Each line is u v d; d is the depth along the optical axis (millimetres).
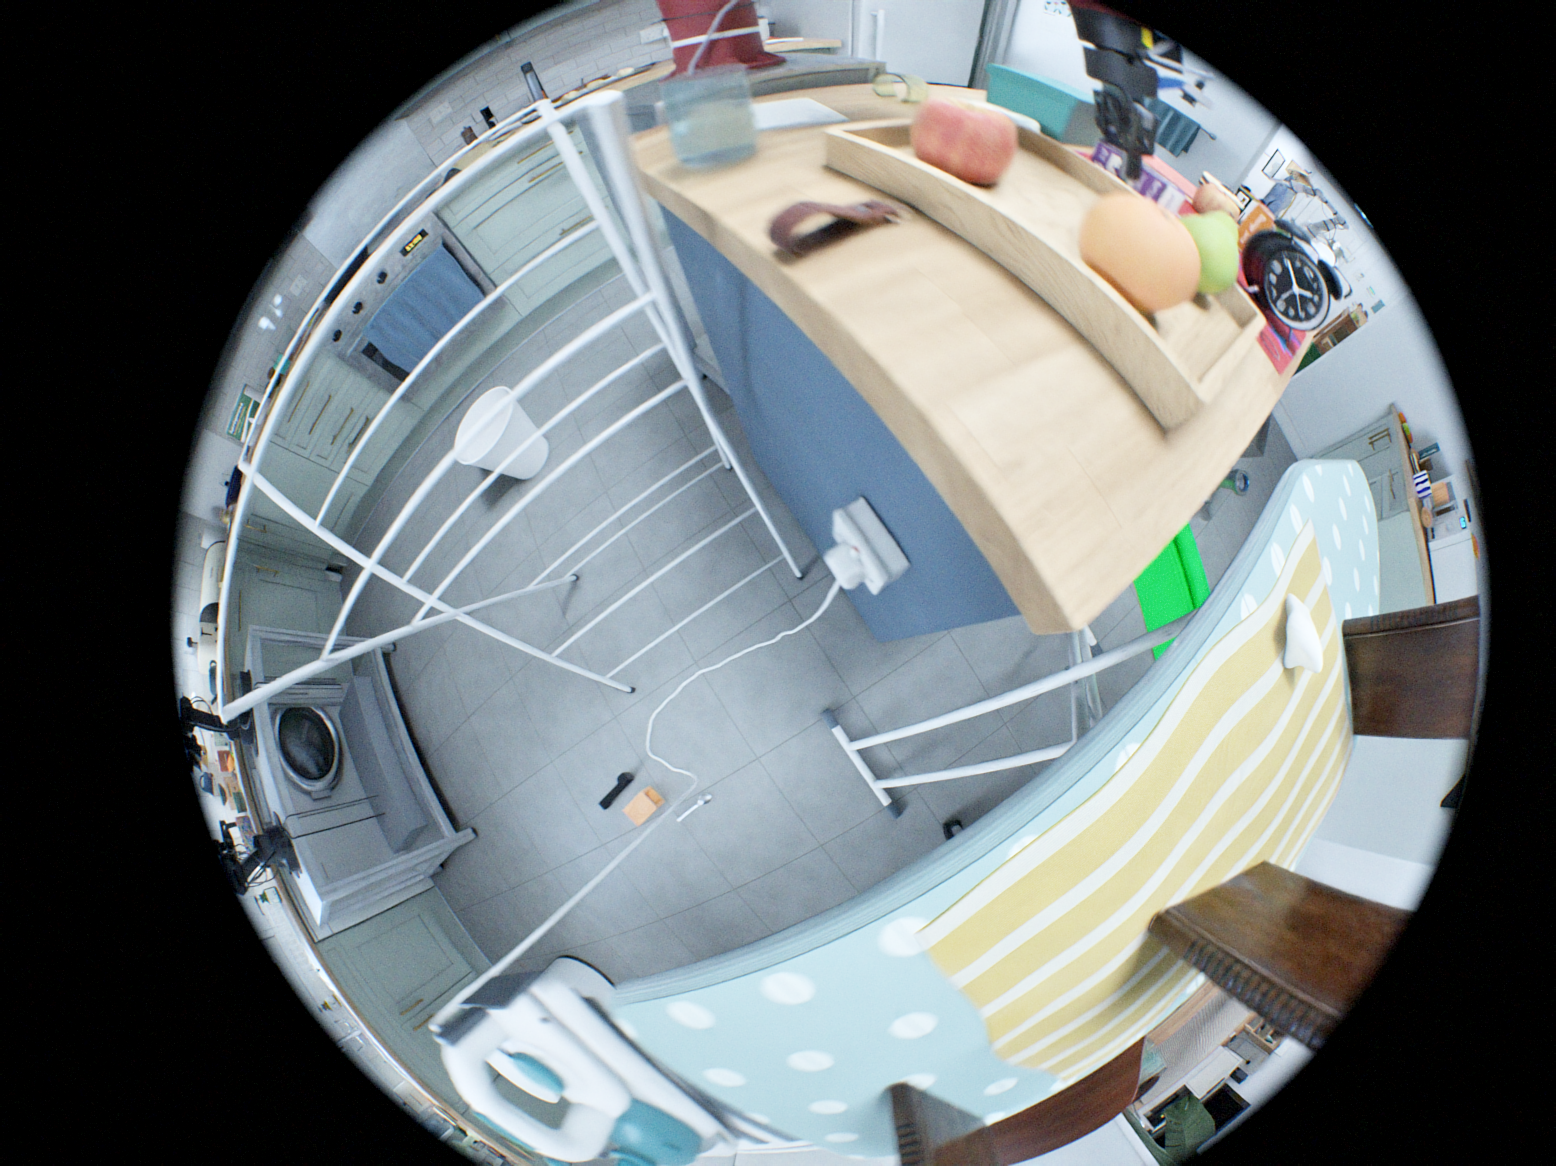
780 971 154
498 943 901
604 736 1018
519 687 1032
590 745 1015
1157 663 186
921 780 841
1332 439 822
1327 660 167
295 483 535
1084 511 147
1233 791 159
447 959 665
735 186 176
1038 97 151
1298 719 163
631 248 1121
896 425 181
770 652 1046
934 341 156
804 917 958
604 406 1136
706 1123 121
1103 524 146
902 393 156
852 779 1008
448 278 587
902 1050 144
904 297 160
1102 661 479
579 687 1034
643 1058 145
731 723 1025
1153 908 152
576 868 966
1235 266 111
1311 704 163
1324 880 316
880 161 149
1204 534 1085
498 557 1080
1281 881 110
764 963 157
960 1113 120
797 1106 134
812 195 173
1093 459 150
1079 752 175
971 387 153
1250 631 171
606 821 989
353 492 899
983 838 167
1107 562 145
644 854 978
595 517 1090
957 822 951
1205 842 156
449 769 993
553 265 929
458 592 1067
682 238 337
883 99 211
